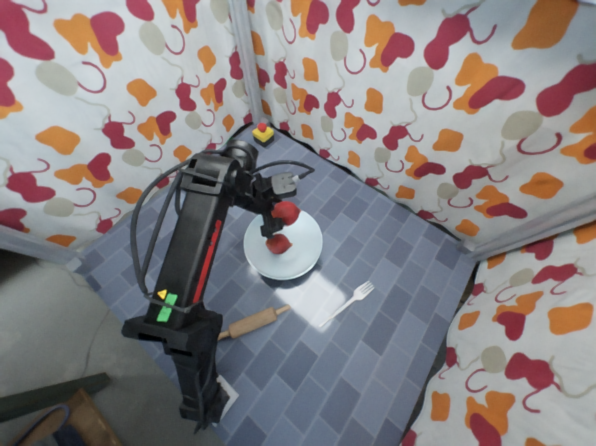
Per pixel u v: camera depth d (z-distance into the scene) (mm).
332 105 718
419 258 750
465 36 417
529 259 572
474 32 407
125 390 1122
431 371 1210
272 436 531
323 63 640
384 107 620
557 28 348
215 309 653
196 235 287
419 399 1152
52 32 427
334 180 885
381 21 486
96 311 1280
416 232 794
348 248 756
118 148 641
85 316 1267
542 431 322
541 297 462
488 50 411
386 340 634
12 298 1295
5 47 399
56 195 584
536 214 563
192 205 296
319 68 664
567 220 493
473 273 1129
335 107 718
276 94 855
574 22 335
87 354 1185
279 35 673
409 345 630
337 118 748
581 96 379
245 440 526
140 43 543
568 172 465
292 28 622
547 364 378
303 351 614
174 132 762
